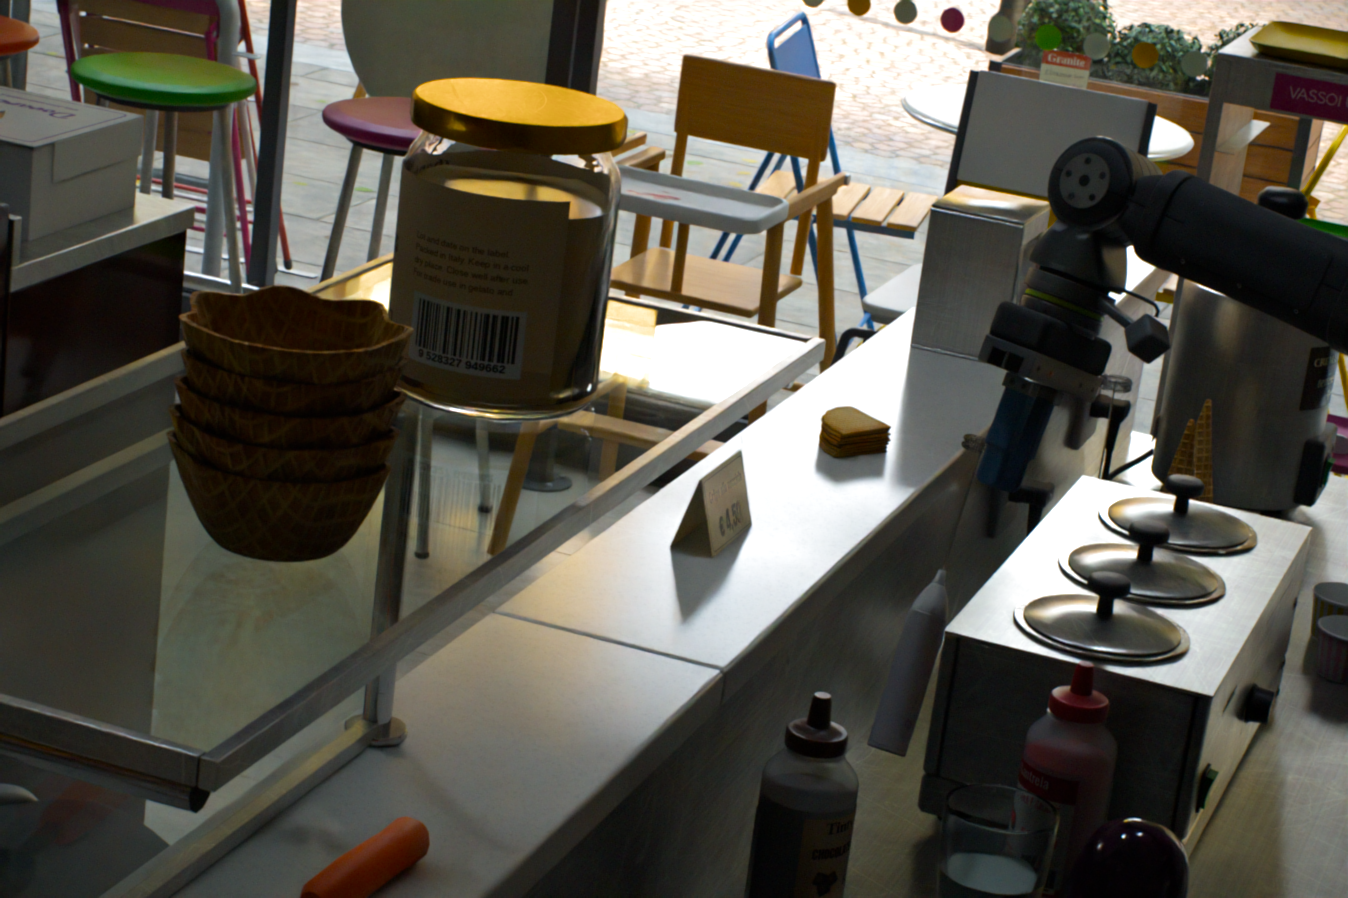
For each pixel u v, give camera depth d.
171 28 6.617
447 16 6.419
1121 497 2.671
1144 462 3.358
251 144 6.810
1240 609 2.424
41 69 8.973
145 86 5.301
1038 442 2.252
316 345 1.290
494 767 1.829
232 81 5.412
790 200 5.150
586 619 2.085
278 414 1.219
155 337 3.924
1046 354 2.193
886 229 6.308
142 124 3.868
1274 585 2.492
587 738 1.888
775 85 5.455
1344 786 2.530
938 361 2.840
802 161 9.057
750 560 2.242
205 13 6.550
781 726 2.247
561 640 2.042
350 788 1.775
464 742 1.859
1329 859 2.383
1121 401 3.136
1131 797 2.275
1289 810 2.467
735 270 5.488
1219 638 2.353
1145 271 3.300
